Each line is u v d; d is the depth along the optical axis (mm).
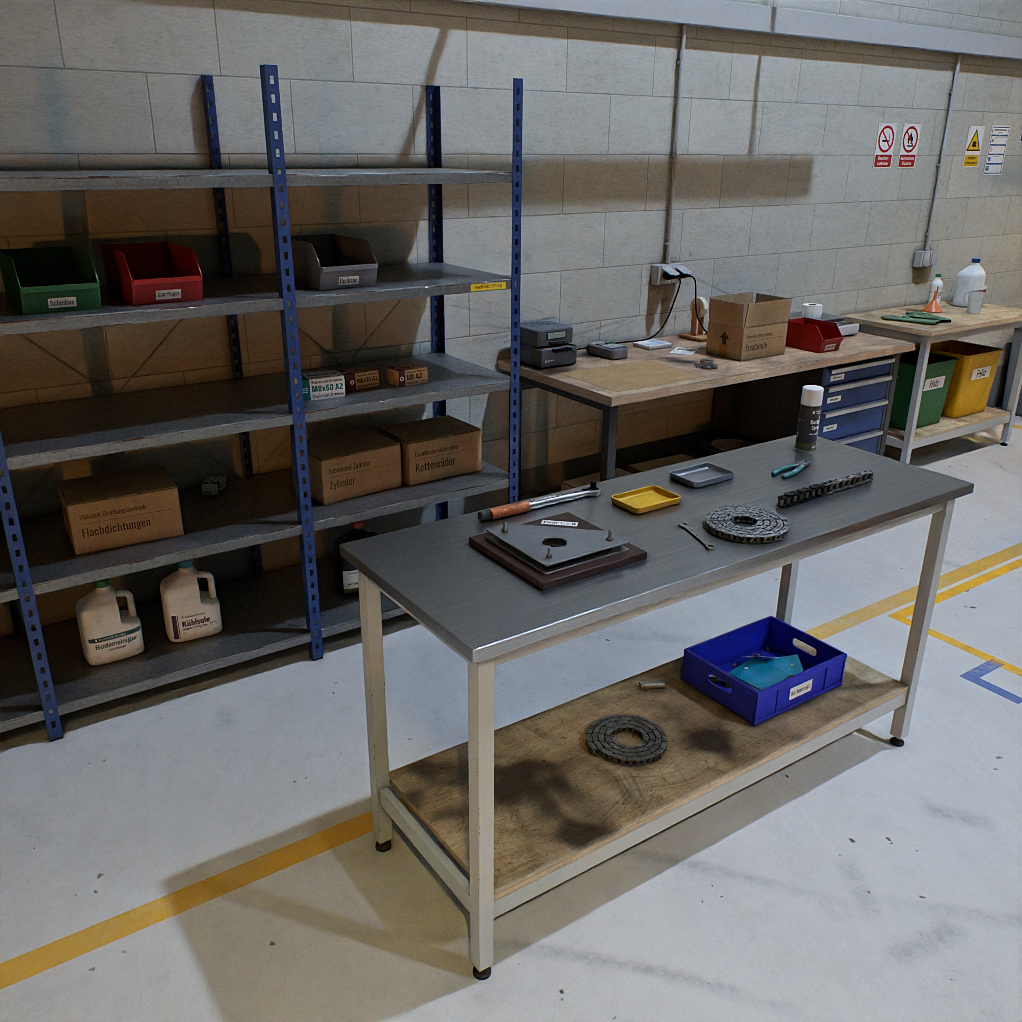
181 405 3158
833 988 2111
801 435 2886
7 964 2153
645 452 4927
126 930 2249
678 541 2232
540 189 4043
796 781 2799
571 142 4057
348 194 3560
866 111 5069
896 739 2978
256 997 2076
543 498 2431
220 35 3133
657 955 2193
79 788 2742
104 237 3126
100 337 3218
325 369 3677
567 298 4313
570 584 2009
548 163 4024
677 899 2357
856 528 2360
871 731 3042
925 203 5625
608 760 2513
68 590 3429
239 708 3136
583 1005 2064
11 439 2784
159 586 3625
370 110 3506
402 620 3724
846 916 2309
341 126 3463
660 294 4635
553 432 4522
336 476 3389
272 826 2596
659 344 4443
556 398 4465
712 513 2353
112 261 2881
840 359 4328
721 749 2569
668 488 2577
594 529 2251
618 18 3987
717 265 4796
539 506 2419
